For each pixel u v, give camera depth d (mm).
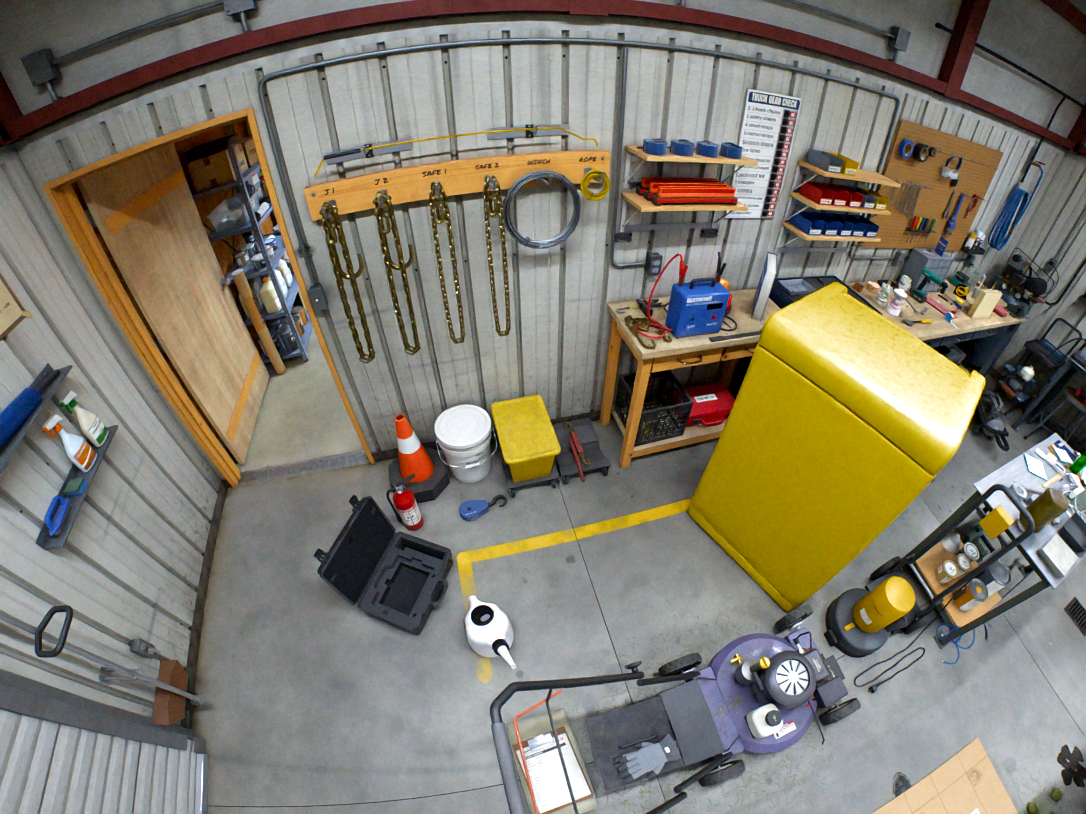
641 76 1470
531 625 1971
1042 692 1320
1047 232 2346
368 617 1985
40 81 816
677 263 2178
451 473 2602
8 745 633
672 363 2093
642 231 2004
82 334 1364
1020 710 1296
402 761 1509
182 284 2096
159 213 1841
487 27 1241
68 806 716
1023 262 2465
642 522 2357
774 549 1858
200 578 1984
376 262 1811
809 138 1764
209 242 2420
